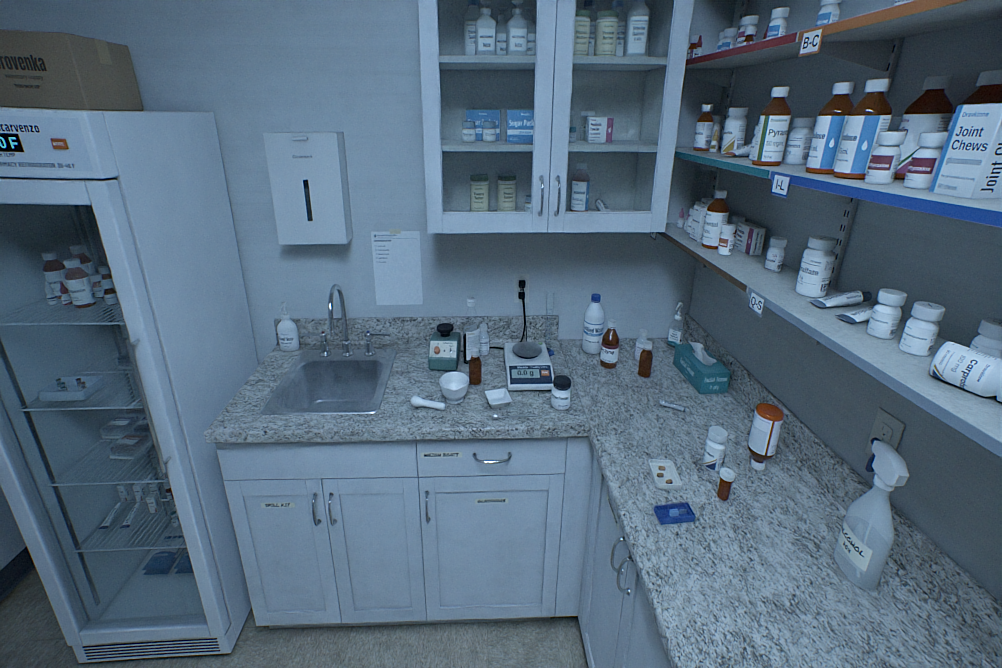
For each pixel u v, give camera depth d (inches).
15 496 60.86
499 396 66.59
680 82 58.79
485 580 71.15
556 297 81.49
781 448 56.41
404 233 76.93
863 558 39.34
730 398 66.29
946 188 31.25
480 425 60.77
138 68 67.90
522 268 79.58
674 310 83.02
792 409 56.16
